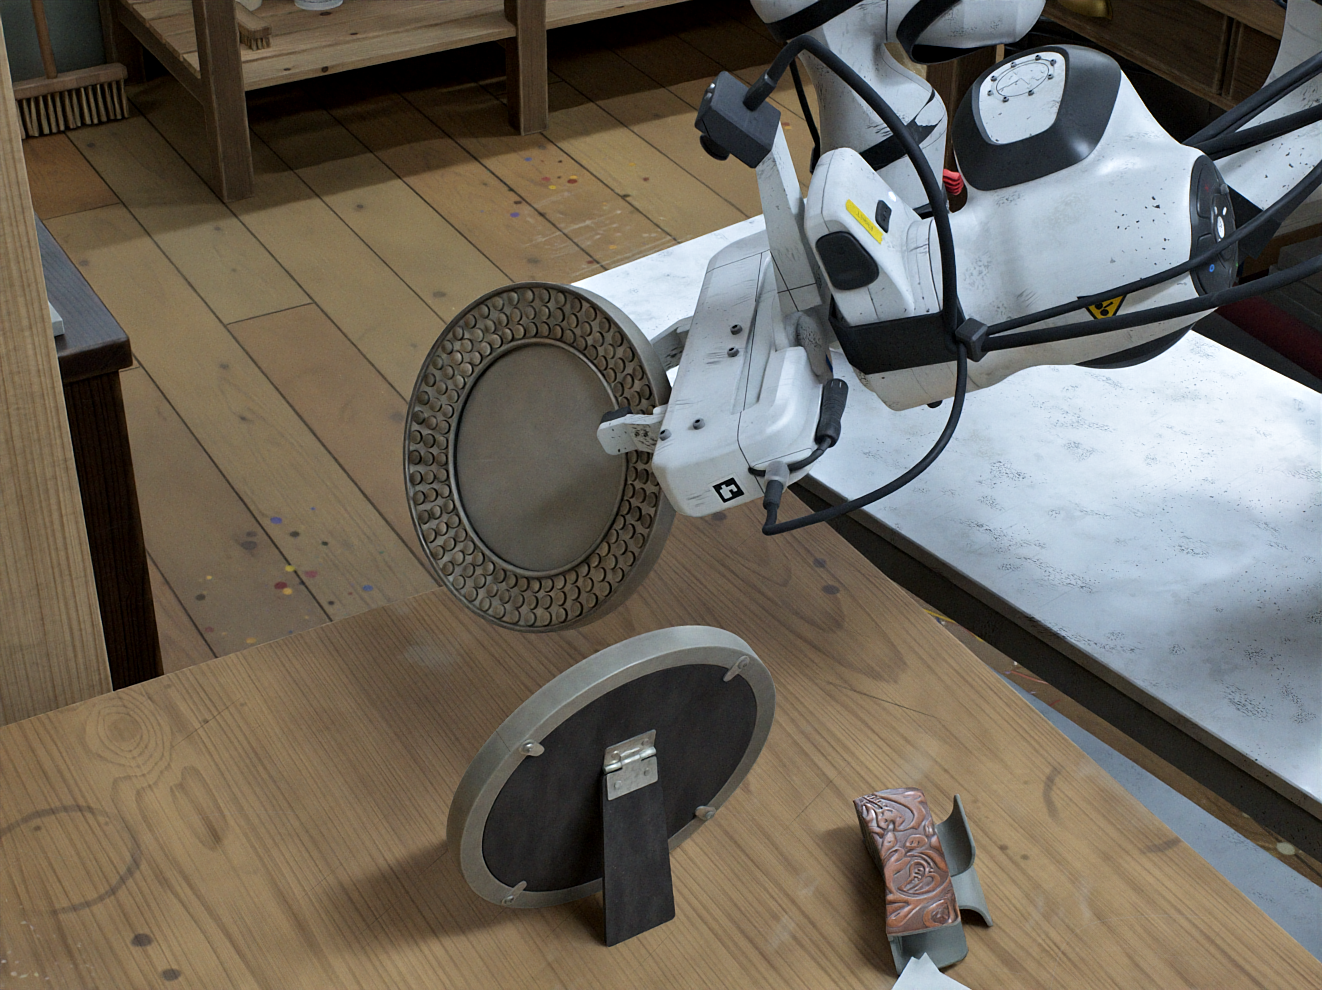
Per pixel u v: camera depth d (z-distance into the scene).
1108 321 0.975
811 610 1.411
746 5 4.757
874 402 1.907
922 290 1.029
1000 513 1.764
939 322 1.013
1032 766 1.285
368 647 1.375
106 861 1.211
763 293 1.130
